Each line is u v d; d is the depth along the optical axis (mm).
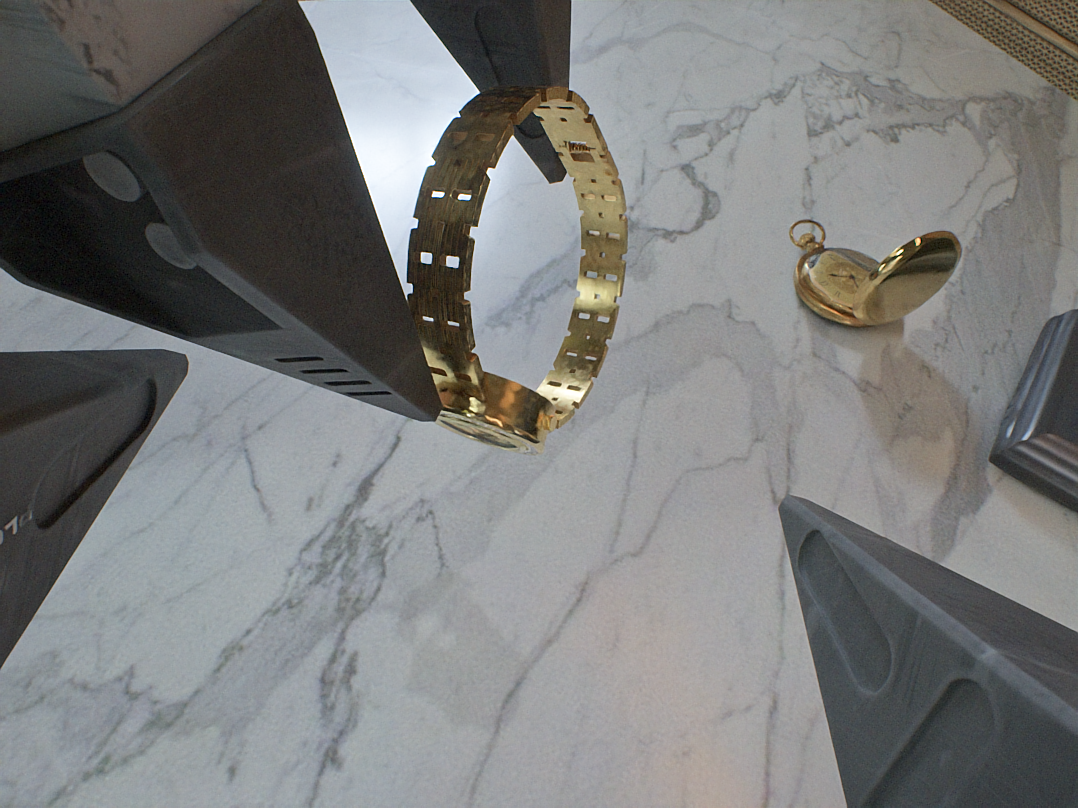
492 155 103
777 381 312
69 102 61
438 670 222
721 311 336
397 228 348
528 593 241
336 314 85
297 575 236
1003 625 77
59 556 76
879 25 554
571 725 216
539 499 263
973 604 81
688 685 227
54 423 69
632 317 327
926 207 407
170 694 210
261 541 242
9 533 65
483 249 345
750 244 369
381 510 254
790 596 250
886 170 427
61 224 81
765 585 252
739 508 270
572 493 266
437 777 204
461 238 103
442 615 233
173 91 60
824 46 521
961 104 488
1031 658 69
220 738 204
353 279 87
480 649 228
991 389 323
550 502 263
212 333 88
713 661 233
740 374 312
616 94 448
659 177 398
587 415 290
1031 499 287
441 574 242
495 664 225
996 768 64
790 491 277
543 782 206
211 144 63
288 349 89
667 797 207
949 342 339
